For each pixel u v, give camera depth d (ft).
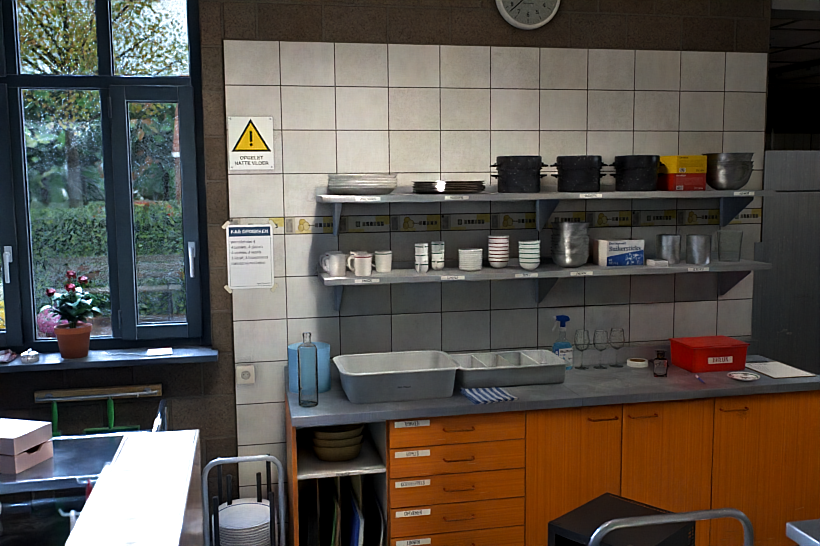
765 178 14.699
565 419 11.517
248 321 12.347
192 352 12.067
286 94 12.098
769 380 12.309
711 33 13.372
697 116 13.481
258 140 12.072
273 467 12.670
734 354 12.884
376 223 12.584
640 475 11.856
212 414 12.391
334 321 12.615
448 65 12.544
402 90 12.442
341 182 11.633
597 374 12.796
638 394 11.627
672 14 13.207
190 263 12.217
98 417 12.054
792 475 12.384
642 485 11.880
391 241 12.661
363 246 12.581
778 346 15.131
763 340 15.053
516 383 12.068
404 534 11.212
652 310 13.697
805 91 26.542
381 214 12.583
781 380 12.301
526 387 12.038
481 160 12.814
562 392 11.735
